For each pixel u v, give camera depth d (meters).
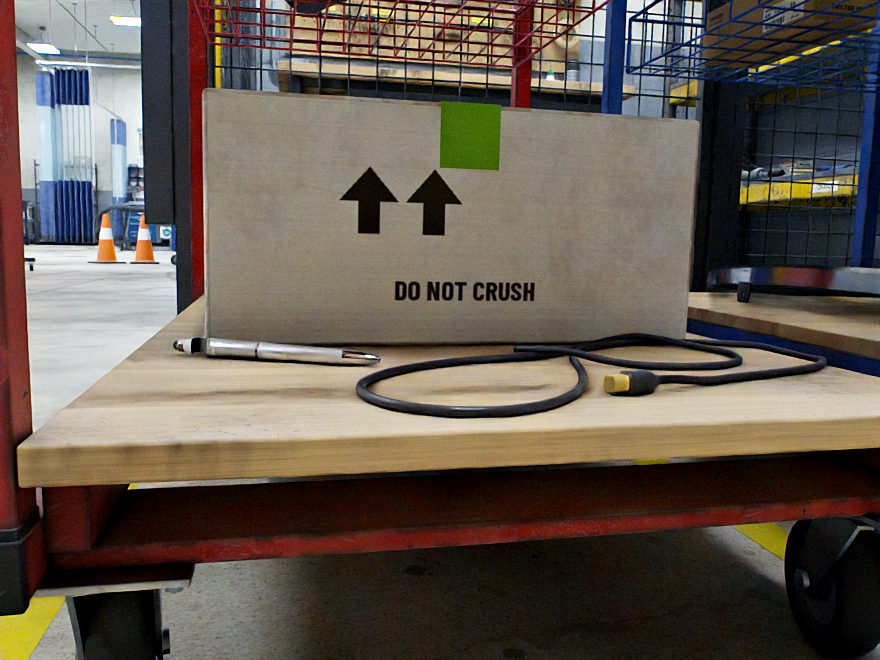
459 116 0.558
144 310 2.692
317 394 0.390
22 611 0.289
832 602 0.493
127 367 0.455
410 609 0.559
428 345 0.578
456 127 0.558
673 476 0.448
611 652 0.505
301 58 3.092
